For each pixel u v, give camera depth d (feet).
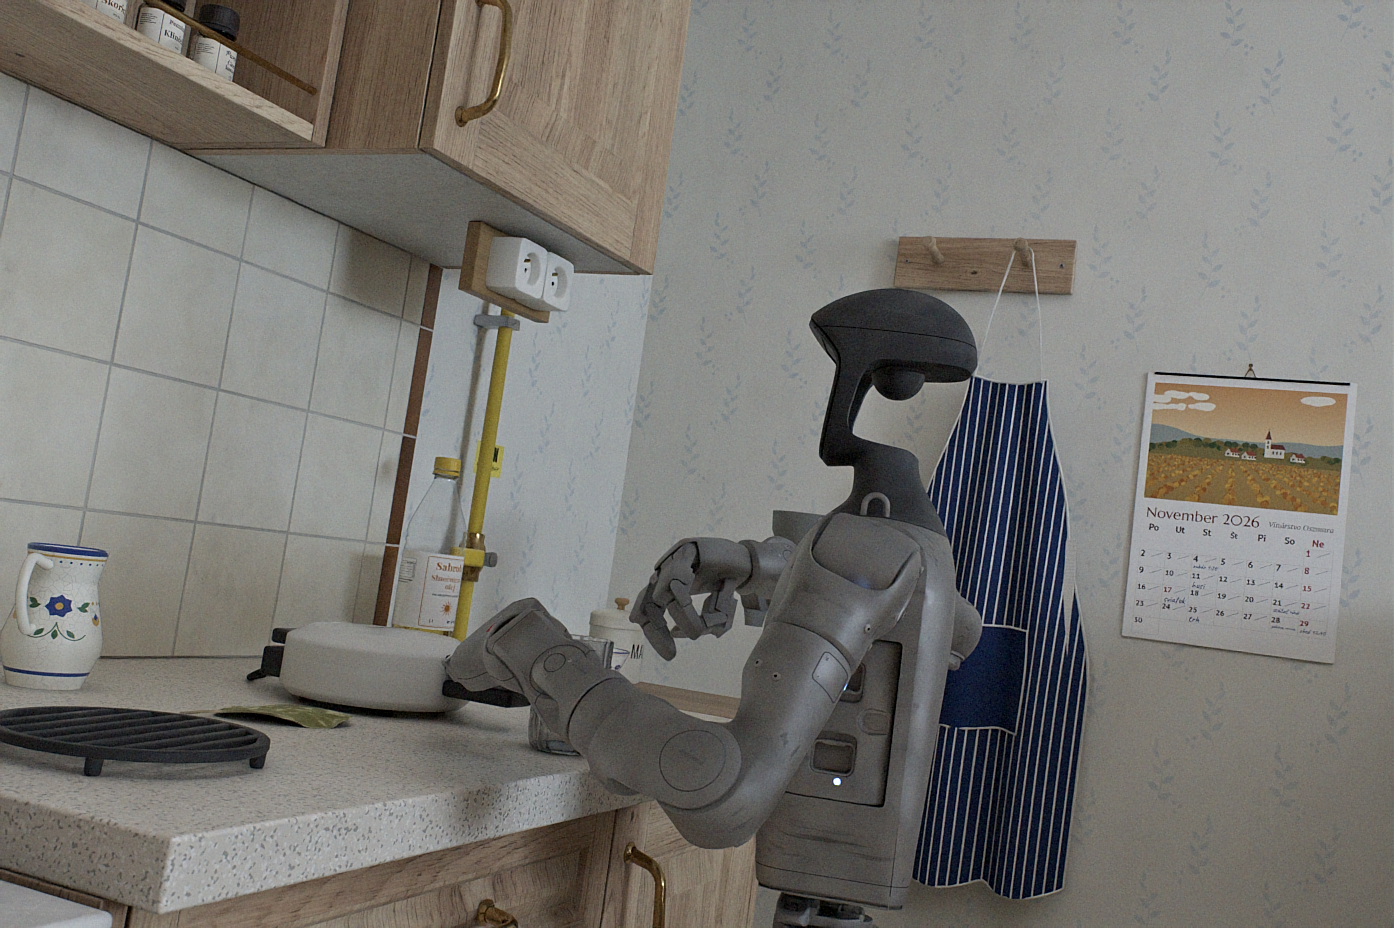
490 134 4.648
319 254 5.511
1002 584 7.020
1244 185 7.008
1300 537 6.641
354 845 2.749
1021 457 7.090
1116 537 6.994
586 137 5.250
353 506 5.831
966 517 7.141
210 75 4.051
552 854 3.774
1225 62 7.140
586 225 5.290
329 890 2.895
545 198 5.002
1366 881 6.322
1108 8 7.430
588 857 3.973
